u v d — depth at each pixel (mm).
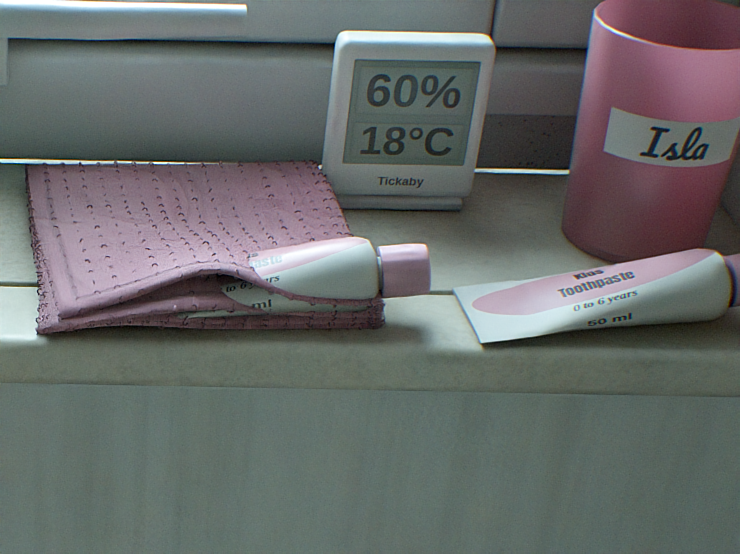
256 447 656
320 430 651
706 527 679
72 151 710
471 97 647
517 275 624
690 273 576
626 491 668
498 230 660
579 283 588
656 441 653
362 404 643
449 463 660
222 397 642
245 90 692
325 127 702
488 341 573
